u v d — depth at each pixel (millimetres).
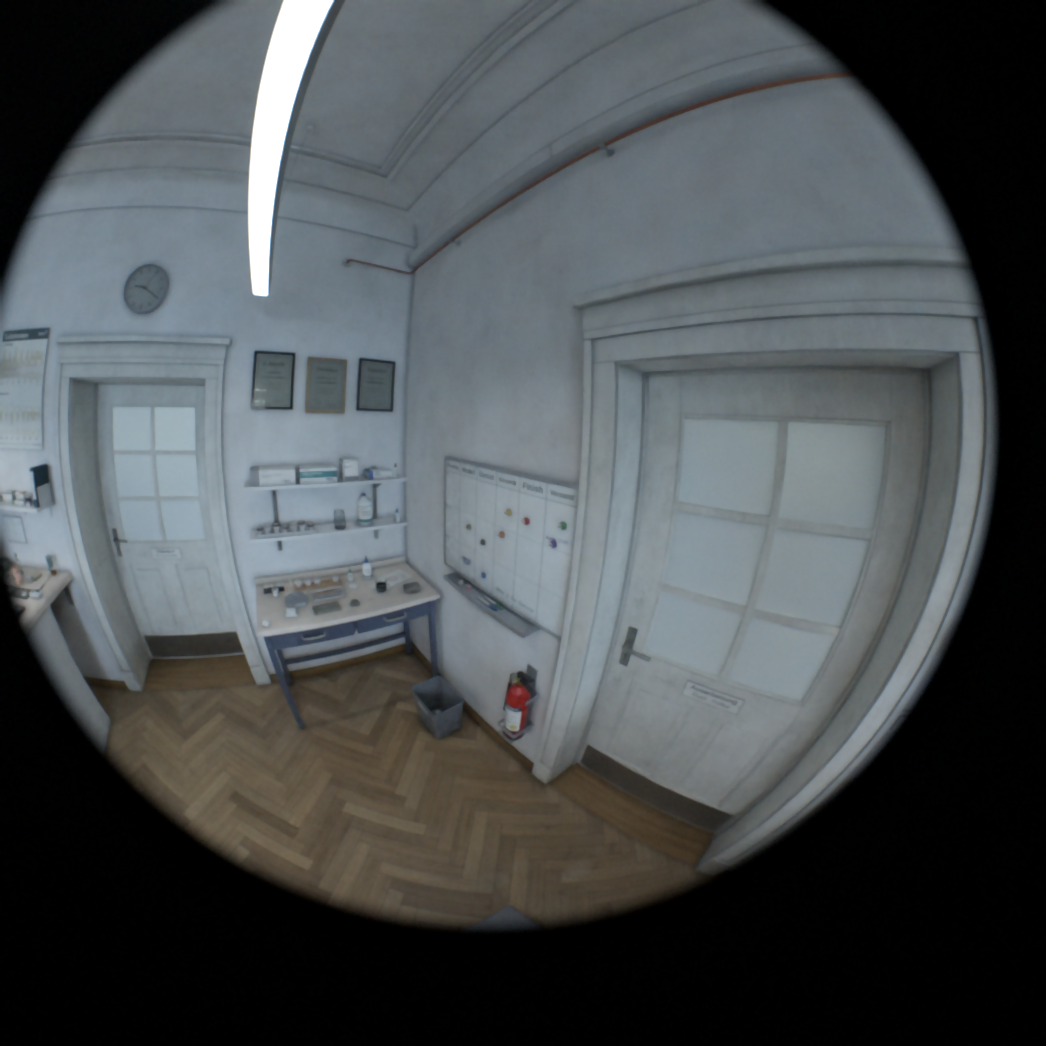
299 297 1604
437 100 898
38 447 523
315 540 1731
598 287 932
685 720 730
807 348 459
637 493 1008
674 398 935
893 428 373
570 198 991
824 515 542
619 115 706
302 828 461
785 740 395
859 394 460
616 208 846
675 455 931
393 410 2052
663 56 495
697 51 404
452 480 1591
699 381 864
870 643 308
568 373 1041
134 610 1057
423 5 398
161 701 776
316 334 1697
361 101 842
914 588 211
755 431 734
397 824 641
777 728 443
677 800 586
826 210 351
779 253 485
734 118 454
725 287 600
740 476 768
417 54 631
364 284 1858
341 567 1808
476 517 1427
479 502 1409
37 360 487
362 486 1932
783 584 611
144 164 634
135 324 970
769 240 498
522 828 664
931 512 221
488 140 1165
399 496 2100
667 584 927
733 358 640
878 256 256
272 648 1105
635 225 801
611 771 899
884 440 404
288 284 1550
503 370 1306
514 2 397
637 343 819
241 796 488
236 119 703
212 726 838
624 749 893
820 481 564
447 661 1712
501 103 924
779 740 413
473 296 1484
